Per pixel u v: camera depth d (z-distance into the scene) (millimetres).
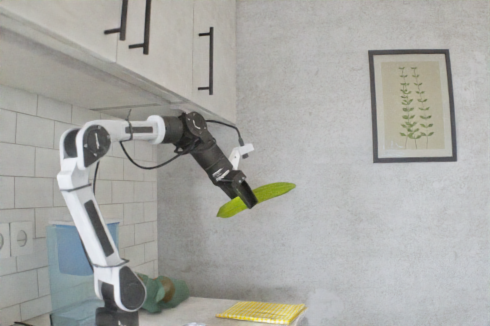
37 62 741
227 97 1499
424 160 1414
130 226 1468
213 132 1635
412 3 1468
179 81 1083
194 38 1188
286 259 1543
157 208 1678
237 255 1589
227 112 1496
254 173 1588
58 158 1092
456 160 1385
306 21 1566
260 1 1615
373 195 1477
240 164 1603
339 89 1525
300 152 1550
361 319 1463
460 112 1411
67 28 630
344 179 1506
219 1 1421
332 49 1537
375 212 1473
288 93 1571
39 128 1016
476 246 1373
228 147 1618
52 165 1067
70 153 749
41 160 1023
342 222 1500
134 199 1503
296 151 1553
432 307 1400
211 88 1201
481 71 1394
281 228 1553
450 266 1394
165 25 997
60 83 911
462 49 1415
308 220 1530
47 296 1014
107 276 760
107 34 738
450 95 1399
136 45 820
